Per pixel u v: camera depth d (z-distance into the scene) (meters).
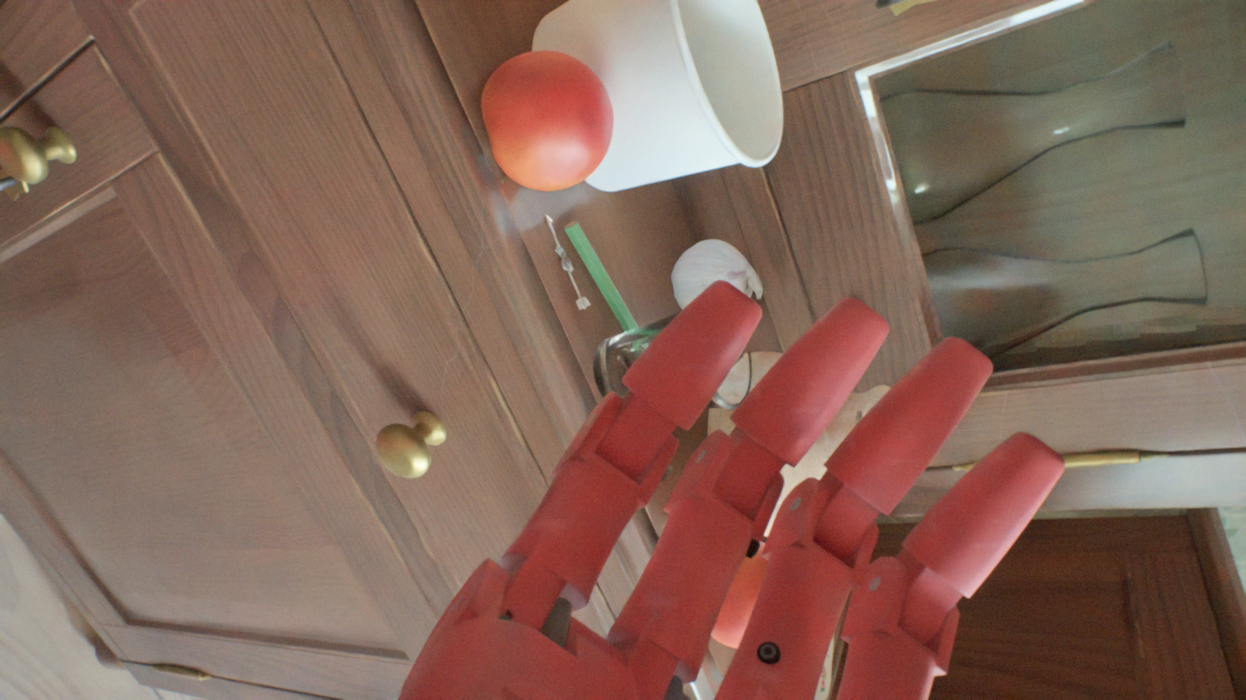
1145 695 0.599
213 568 0.653
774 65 0.393
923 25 0.424
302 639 0.652
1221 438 0.459
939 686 0.683
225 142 0.383
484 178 0.314
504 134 0.297
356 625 0.589
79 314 0.540
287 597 0.615
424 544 0.483
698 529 0.119
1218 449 0.465
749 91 0.400
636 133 0.338
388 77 0.297
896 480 0.129
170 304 0.487
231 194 0.398
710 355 0.119
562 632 0.099
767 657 0.113
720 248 0.421
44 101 0.434
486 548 0.453
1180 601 0.659
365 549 0.518
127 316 0.512
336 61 0.330
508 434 0.395
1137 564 0.710
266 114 0.361
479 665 0.080
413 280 0.371
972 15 0.411
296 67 0.339
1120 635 0.658
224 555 0.630
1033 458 0.127
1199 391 0.451
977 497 0.128
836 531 0.130
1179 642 0.626
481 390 0.386
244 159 0.383
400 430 0.392
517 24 0.350
